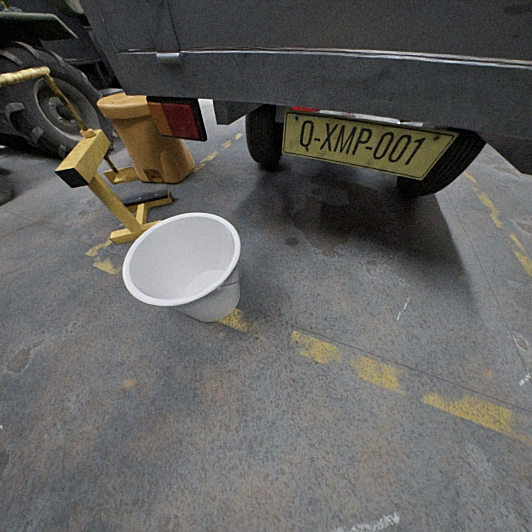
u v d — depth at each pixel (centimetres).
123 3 28.2
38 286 61.7
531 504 31.5
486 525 30.3
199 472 35.1
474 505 31.8
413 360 47.5
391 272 65.2
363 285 62.0
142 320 54.6
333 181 103.8
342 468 35.4
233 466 35.7
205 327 53.5
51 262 68.3
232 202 90.8
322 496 33.1
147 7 27.4
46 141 96.6
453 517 31.0
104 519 31.1
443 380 44.5
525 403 41.1
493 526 30.2
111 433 38.6
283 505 32.4
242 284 62.4
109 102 70.9
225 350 49.7
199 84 34.5
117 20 30.3
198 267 61.6
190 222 46.6
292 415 40.9
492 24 18.4
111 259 69.1
